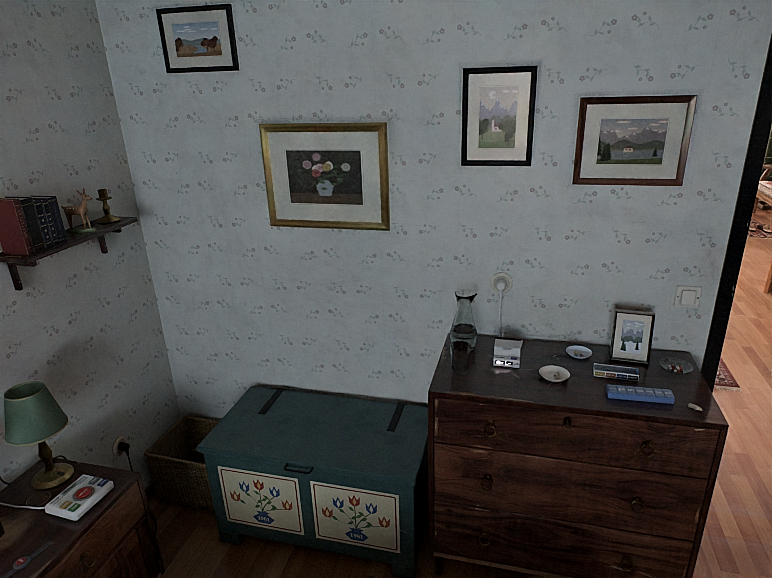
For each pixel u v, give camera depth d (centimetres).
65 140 196.5
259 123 206.9
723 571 207.3
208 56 200.9
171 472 242.2
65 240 184.8
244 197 220.1
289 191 212.6
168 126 217.0
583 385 177.9
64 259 199.5
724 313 188.2
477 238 201.8
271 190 214.2
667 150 174.0
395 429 214.8
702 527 170.5
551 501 181.3
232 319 244.2
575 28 169.2
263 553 222.3
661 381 178.6
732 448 272.8
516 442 176.3
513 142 184.9
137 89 214.5
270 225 219.9
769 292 453.4
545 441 173.4
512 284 204.3
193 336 253.5
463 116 185.4
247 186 217.9
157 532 234.5
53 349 197.3
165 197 229.6
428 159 195.7
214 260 235.0
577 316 203.1
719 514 233.4
